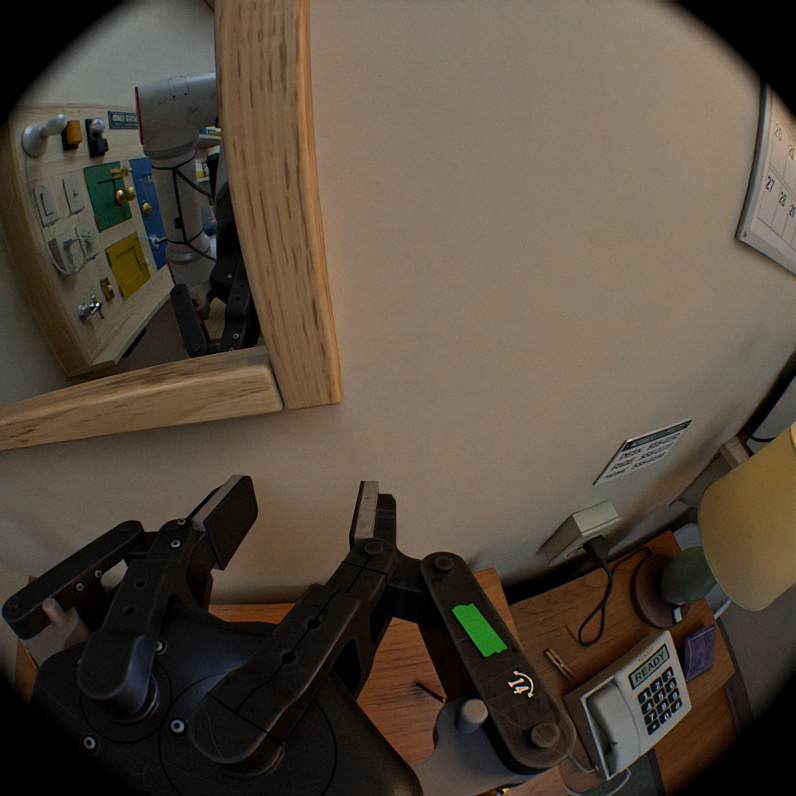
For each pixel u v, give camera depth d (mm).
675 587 336
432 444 182
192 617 51
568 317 137
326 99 64
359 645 57
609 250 114
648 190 94
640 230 108
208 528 86
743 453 375
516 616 427
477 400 164
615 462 264
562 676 337
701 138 72
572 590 448
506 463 216
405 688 237
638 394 198
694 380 209
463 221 99
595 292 129
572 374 166
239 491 111
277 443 157
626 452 255
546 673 346
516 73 63
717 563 230
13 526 173
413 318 124
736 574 199
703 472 490
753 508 202
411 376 144
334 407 148
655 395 206
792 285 151
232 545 100
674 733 403
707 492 308
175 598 58
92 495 158
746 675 379
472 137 79
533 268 116
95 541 63
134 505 174
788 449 173
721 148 73
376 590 65
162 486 164
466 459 200
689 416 257
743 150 70
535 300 127
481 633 51
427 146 80
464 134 78
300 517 214
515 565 473
